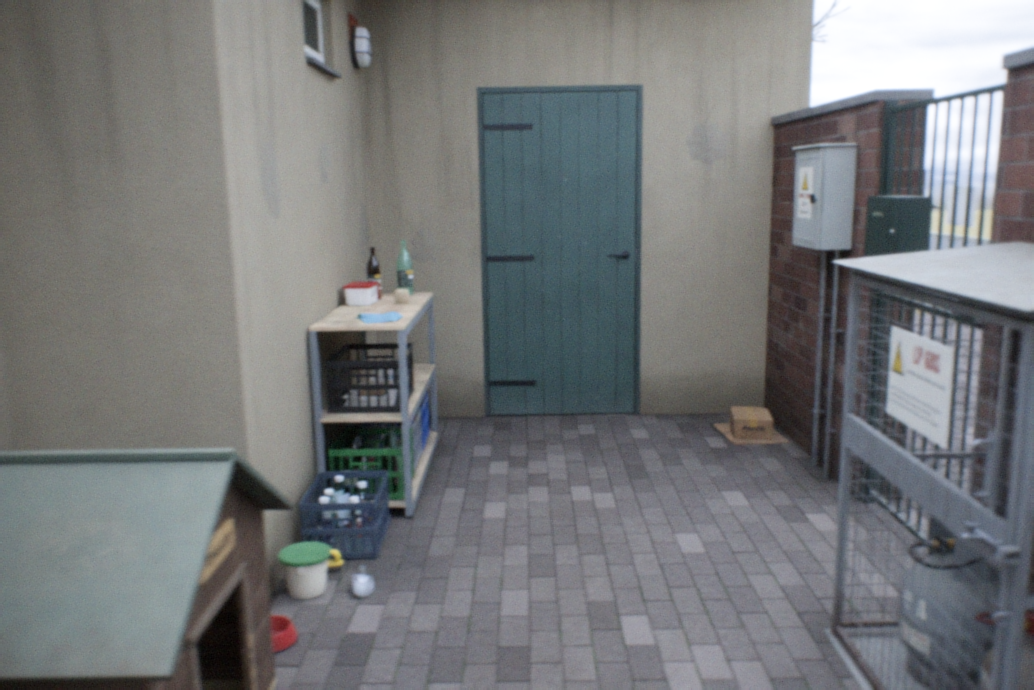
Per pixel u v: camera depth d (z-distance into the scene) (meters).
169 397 2.952
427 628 2.950
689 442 5.010
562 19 5.192
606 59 5.233
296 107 3.684
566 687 2.591
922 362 2.171
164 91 2.767
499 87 5.269
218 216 2.839
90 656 1.656
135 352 2.924
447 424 5.471
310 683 2.637
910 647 2.556
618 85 5.265
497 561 3.467
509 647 2.821
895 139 3.689
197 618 1.954
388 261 5.462
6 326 2.909
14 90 2.768
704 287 5.485
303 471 3.709
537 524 3.838
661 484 4.324
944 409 2.060
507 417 5.612
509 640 2.864
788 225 5.037
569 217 5.409
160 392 2.949
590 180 5.367
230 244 2.856
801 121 4.773
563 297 5.502
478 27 5.202
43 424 2.971
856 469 4.047
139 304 2.894
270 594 3.213
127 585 1.764
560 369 5.588
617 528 3.778
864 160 3.896
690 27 5.197
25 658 1.655
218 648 2.512
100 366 2.933
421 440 4.647
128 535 1.849
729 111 5.286
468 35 5.211
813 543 3.590
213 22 2.728
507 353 5.570
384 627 2.962
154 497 1.919
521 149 5.335
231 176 2.855
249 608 2.284
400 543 3.656
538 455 4.816
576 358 5.574
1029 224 2.628
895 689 2.543
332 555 3.497
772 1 5.169
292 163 3.607
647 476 4.442
